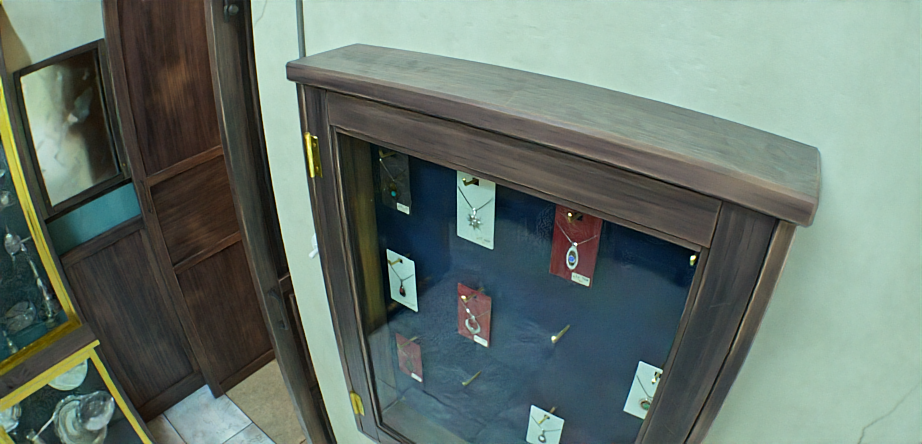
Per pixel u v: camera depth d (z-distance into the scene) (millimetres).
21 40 1128
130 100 1487
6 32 1062
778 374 503
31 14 1129
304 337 1278
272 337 1195
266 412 2126
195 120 1752
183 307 1895
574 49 518
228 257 2062
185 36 1599
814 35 363
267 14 807
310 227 970
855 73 350
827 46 359
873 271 395
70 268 1510
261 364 2359
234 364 2218
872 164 367
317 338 1161
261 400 2187
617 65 497
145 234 1794
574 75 530
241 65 922
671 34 449
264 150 1024
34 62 1204
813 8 353
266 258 1103
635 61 483
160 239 1735
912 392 388
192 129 1752
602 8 480
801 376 484
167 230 1765
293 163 921
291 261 1080
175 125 1682
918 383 381
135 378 1866
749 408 542
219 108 912
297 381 1289
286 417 2115
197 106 1741
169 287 1815
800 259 447
